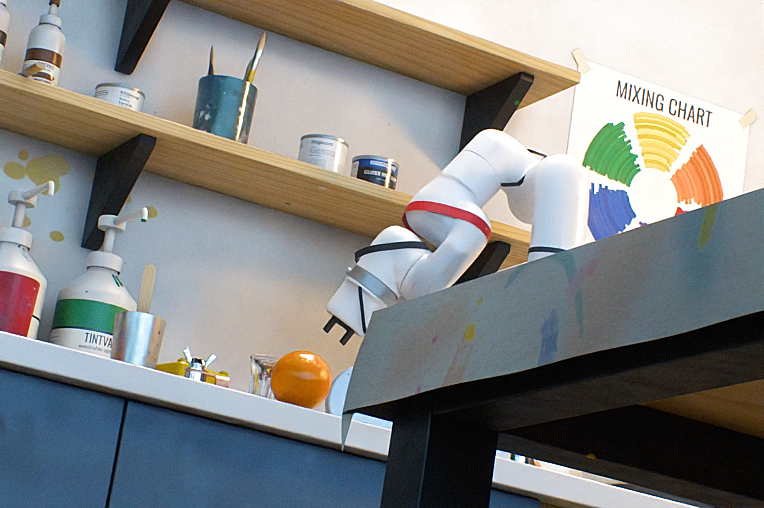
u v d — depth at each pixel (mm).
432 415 1660
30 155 3331
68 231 3338
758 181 3970
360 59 3618
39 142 3341
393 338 1691
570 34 3832
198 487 2775
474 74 3607
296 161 3311
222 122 3322
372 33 3501
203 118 3330
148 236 3398
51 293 3309
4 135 3317
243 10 3488
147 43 3388
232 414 2779
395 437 1699
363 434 2861
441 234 3233
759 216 1314
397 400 1712
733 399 1688
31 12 3371
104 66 3412
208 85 3343
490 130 3311
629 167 3841
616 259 1439
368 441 2862
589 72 3835
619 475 1774
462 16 3734
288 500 2830
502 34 3766
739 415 1736
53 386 2709
